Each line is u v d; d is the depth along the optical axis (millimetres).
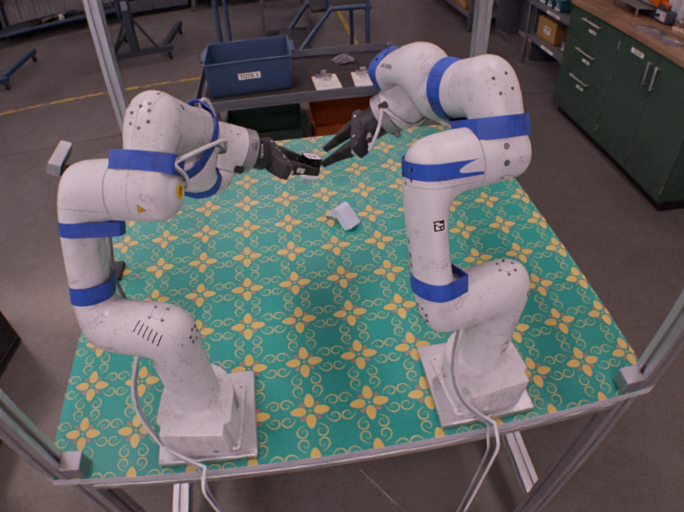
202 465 730
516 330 951
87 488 786
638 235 2501
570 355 898
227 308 1022
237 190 1346
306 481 1610
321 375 892
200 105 711
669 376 1829
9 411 616
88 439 792
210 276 1096
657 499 1455
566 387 845
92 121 3799
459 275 656
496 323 699
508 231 1177
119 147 3421
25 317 2198
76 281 599
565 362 886
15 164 3358
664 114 2401
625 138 2786
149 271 1114
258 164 836
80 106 4064
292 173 844
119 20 6136
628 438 1646
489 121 565
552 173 2965
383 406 839
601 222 2593
